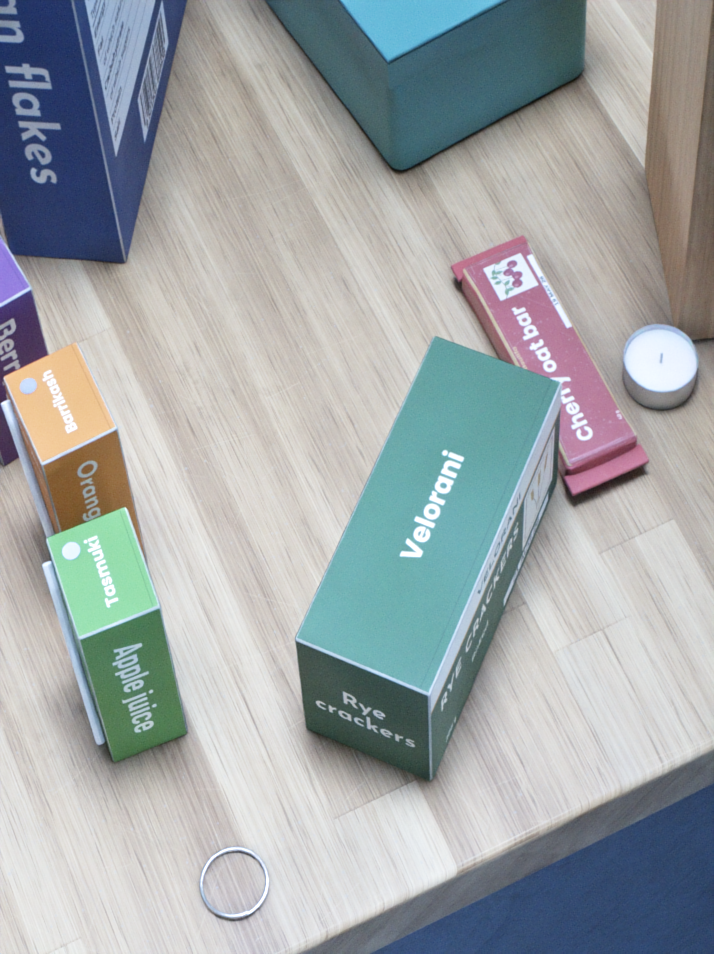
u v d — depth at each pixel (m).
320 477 1.048
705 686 0.974
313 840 0.976
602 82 1.117
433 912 0.982
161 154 1.142
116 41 1.038
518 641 0.998
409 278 1.086
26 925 0.982
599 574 1.004
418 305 1.078
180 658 1.022
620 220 1.080
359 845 0.971
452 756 0.981
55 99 1.017
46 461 0.949
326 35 1.106
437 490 0.946
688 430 1.027
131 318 1.103
